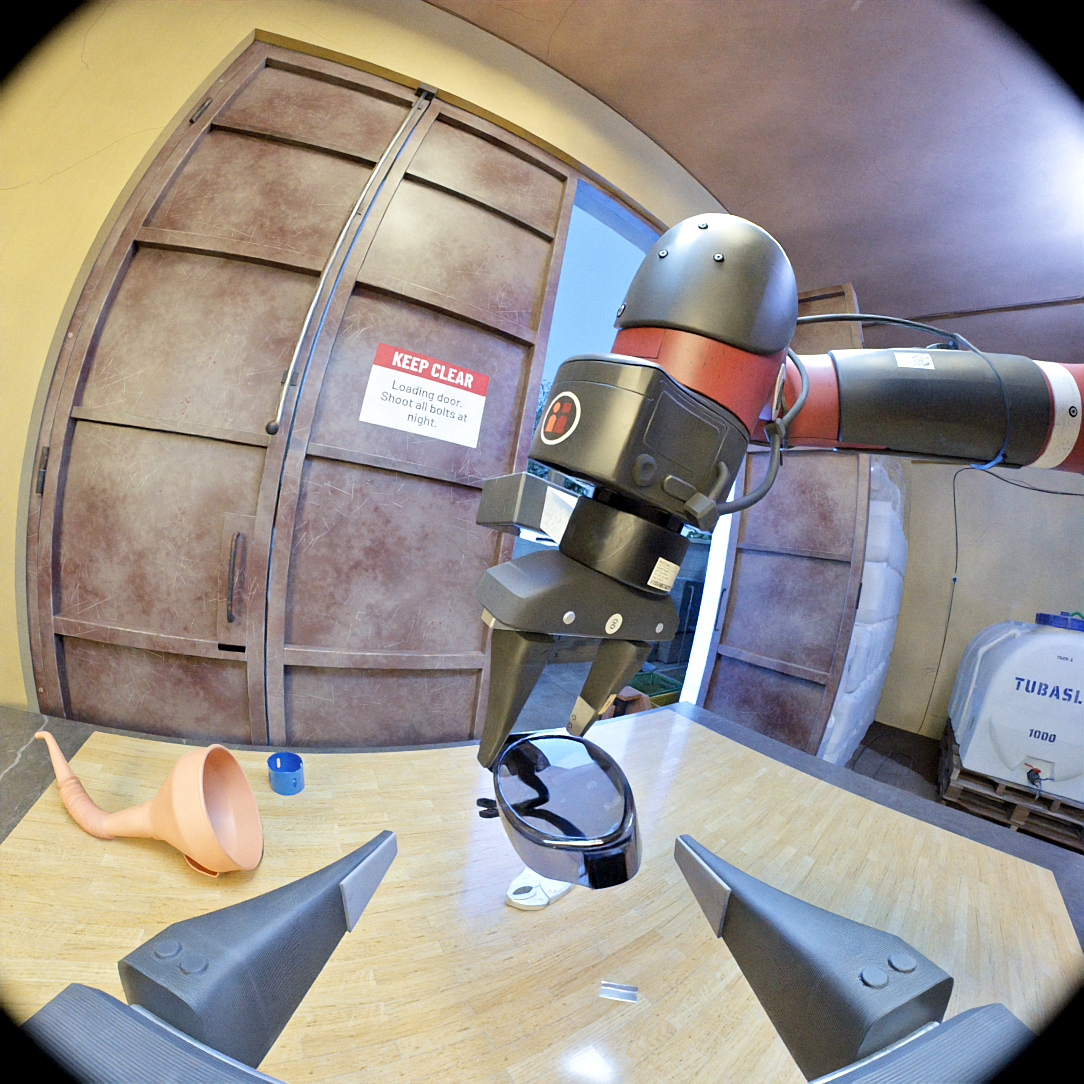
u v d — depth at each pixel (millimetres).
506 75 738
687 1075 112
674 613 212
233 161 478
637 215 1150
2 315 238
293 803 404
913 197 809
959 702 1683
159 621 578
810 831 441
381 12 458
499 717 177
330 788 465
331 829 382
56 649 409
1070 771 600
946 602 2355
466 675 995
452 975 216
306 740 773
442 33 580
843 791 544
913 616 2644
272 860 292
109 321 427
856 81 479
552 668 3905
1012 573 1783
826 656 1156
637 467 136
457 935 268
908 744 2157
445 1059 127
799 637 1260
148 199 379
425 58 589
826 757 1548
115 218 349
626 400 131
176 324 525
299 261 627
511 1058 135
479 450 955
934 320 1463
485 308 915
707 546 5136
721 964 227
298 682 762
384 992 180
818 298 1214
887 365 187
